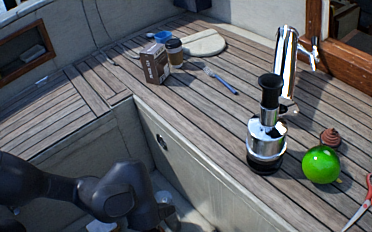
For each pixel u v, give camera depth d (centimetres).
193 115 84.9
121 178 60.7
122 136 103.0
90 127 89.4
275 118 56.4
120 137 102.5
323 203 57.0
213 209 88.8
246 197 63.6
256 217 64.7
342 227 51.5
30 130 89.4
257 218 64.6
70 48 121.7
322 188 60.0
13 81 109.0
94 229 100.8
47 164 84.1
